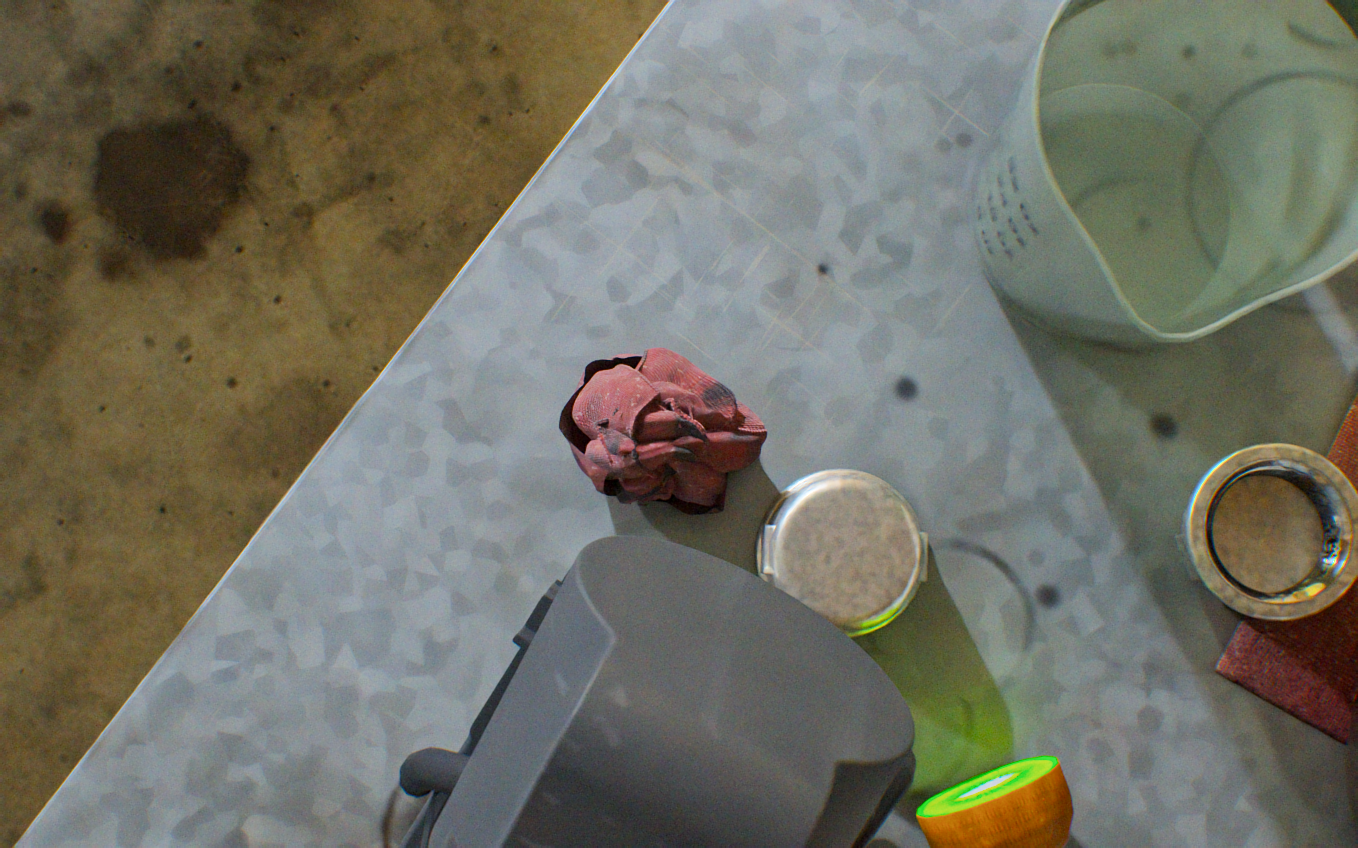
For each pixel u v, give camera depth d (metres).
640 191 0.707
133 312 1.618
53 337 1.618
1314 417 0.696
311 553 0.699
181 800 0.693
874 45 0.710
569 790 0.238
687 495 0.675
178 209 1.624
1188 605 0.692
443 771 0.331
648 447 0.660
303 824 0.691
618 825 0.238
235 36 1.635
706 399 0.671
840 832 0.261
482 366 0.703
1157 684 0.690
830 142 0.707
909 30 0.710
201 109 1.631
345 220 1.621
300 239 1.620
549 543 0.698
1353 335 0.698
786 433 0.699
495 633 0.695
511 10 1.633
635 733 0.238
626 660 0.247
